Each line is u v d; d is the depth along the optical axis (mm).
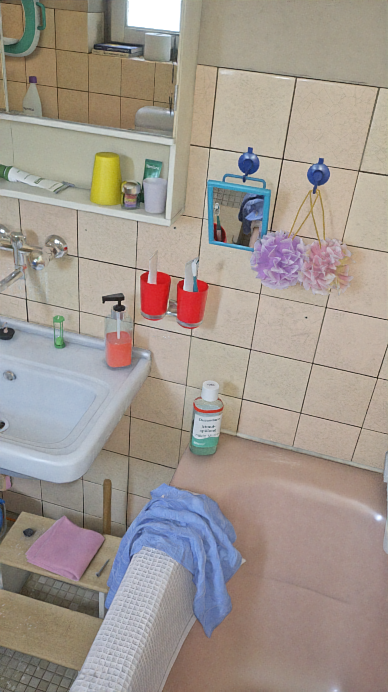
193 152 1205
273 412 1481
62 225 1382
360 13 1006
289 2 1028
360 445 1456
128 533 1288
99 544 1611
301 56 1065
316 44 1049
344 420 1432
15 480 1922
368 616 1355
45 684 1538
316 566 1411
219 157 1195
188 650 1341
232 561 1286
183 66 1039
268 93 1107
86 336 1517
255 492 1416
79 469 1169
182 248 1322
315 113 1101
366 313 1275
